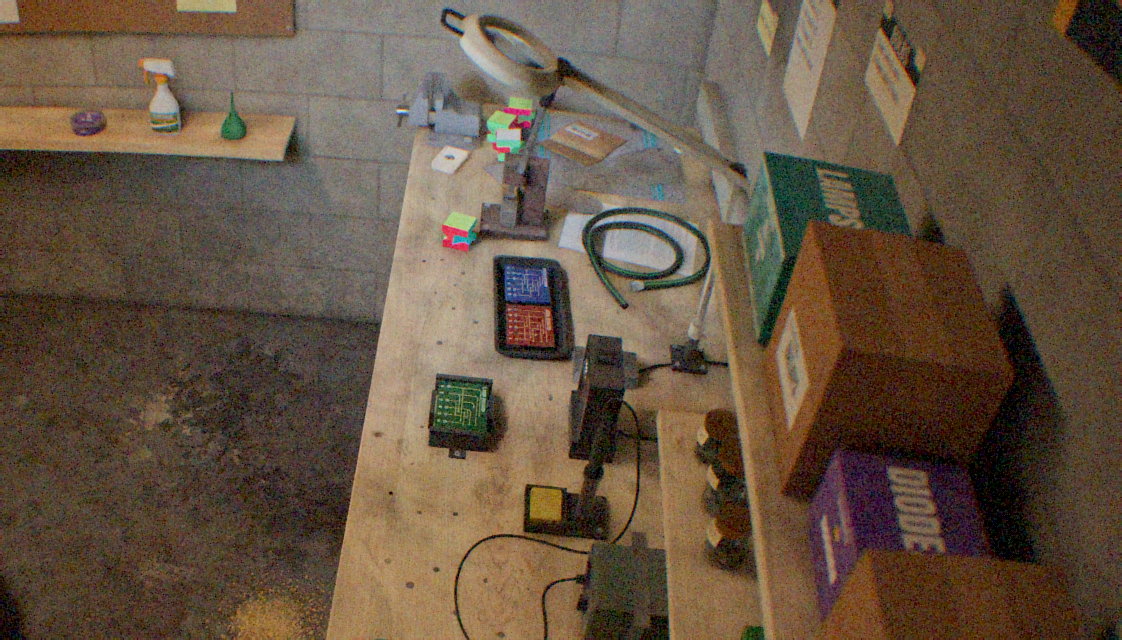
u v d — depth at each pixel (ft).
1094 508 2.772
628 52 8.970
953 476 3.157
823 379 3.184
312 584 9.456
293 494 10.115
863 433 3.270
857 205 3.951
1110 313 2.734
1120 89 2.635
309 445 10.517
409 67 9.394
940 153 4.026
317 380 11.102
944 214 3.988
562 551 5.961
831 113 5.476
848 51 5.186
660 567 5.501
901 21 4.426
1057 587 2.588
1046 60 3.091
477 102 8.672
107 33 9.447
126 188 10.749
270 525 9.875
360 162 10.215
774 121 6.643
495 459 6.398
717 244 4.446
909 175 4.367
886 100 4.627
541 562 5.911
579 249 7.744
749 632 4.237
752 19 7.260
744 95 7.471
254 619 9.212
